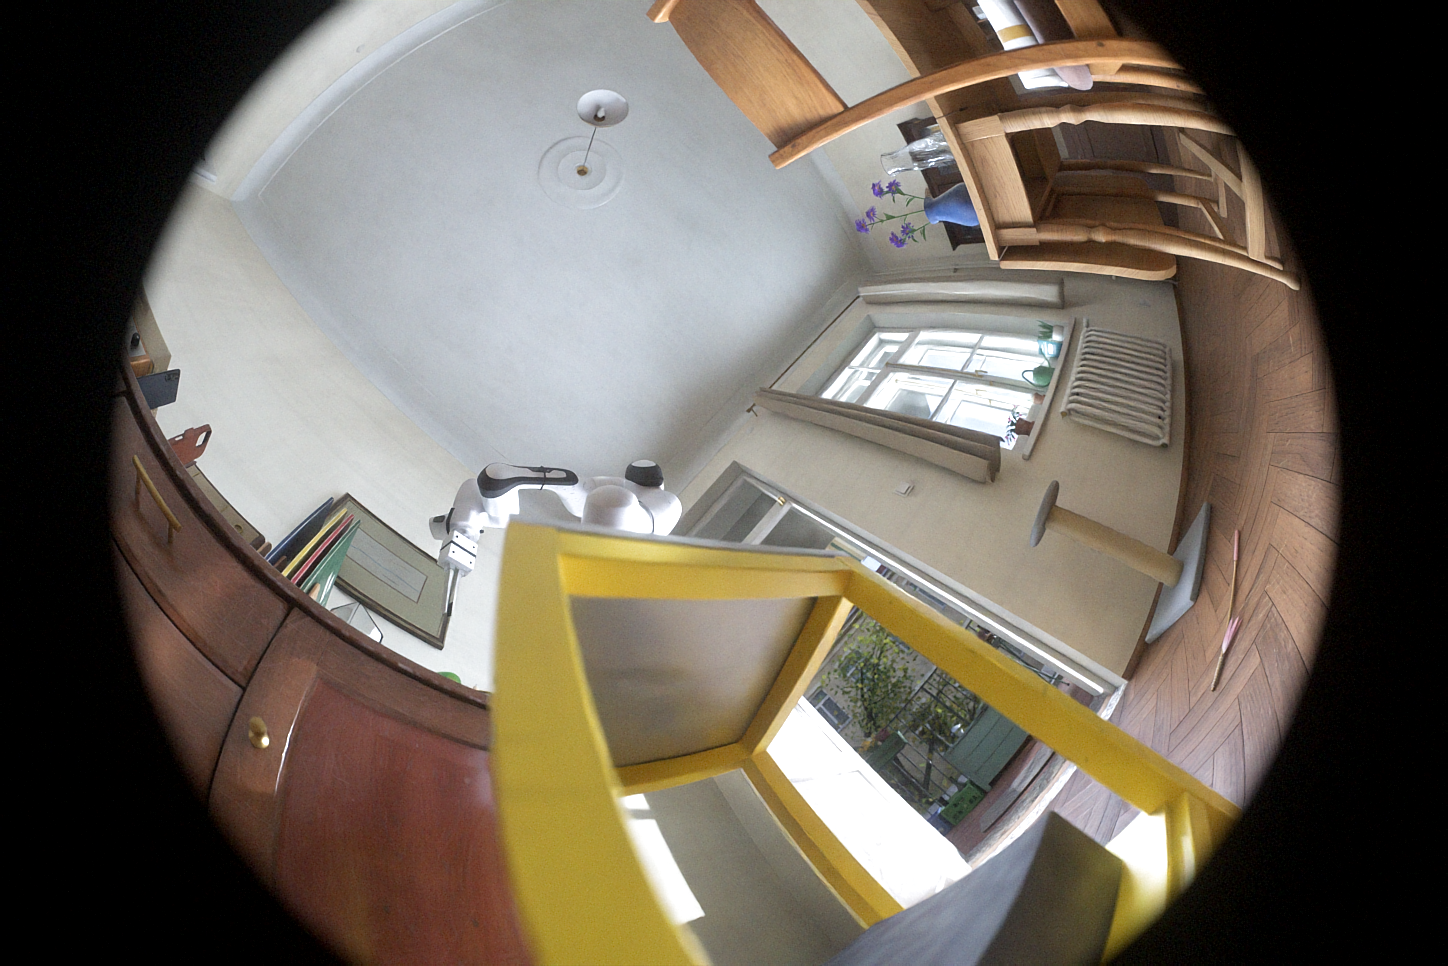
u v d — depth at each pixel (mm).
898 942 86
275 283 772
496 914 124
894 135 1864
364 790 145
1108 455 993
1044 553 1034
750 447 2773
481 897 134
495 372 2117
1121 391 932
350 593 623
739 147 2285
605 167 1903
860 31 1073
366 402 1360
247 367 492
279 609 191
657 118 1890
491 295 1918
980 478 1299
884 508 1689
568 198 1896
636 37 1395
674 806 946
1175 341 815
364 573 720
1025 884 58
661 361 2704
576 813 64
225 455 327
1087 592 827
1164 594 522
